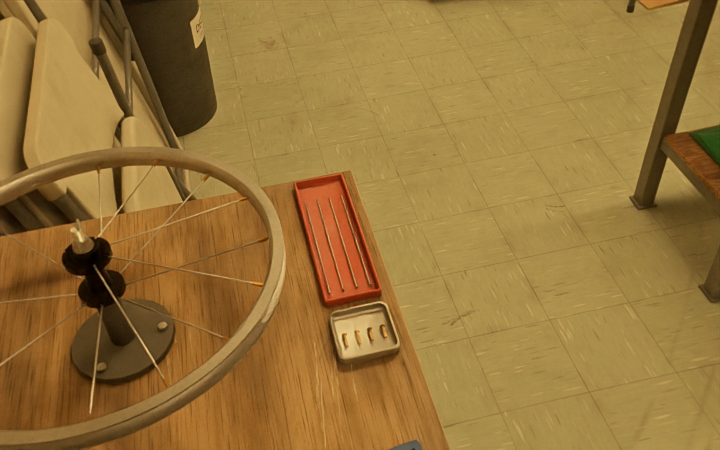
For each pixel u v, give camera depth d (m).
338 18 3.281
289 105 2.824
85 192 1.274
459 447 1.784
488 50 3.040
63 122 1.309
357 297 0.964
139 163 0.997
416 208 2.383
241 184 0.937
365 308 0.950
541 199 2.389
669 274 2.144
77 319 0.971
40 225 1.243
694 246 2.218
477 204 2.385
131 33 2.173
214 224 1.086
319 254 1.025
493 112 2.736
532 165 2.511
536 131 2.643
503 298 2.102
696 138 2.103
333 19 3.277
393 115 2.750
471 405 1.862
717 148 2.057
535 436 1.798
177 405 0.734
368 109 2.784
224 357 0.745
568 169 2.488
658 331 2.004
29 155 1.169
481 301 2.097
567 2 3.285
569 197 2.390
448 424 1.828
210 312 0.968
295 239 1.057
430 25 3.204
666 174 2.449
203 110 2.712
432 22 3.221
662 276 2.139
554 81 2.860
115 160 0.992
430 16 3.259
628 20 3.150
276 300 0.823
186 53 2.526
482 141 2.616
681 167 2.093
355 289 0.981
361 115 2.759
